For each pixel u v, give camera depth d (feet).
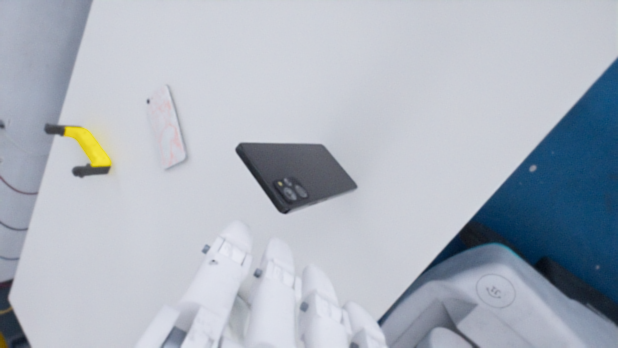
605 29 0.886
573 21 0.919
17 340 9.138
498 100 1.021
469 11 1.048
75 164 2.369
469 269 2.133
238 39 1.536
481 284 2.055
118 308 2.184
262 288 0.331
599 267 2.709
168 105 1.778
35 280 2.824
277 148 1.015
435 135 1.120
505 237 3.038
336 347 0.300
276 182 0.855
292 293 0.340
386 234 1.226
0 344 4.187
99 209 2.237
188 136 1.746
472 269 2.115
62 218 2.514
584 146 2.715
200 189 1.722
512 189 2.989
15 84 3.157
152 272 1.973
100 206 2.228
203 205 1.717
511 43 0.995
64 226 2.505
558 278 2.447
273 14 1.429
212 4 1.607
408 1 1.140
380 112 1.212
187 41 1.710
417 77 1.139
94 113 2.203
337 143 1.307
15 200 3.853
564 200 2.802
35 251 2.792
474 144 1.061
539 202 2.892
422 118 1.138
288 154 1.038
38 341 2.862
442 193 1.118
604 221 2.677
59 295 2.610
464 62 1.063
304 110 1.376
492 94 1.028
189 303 0.240
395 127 1.187
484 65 1.035
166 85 1.784
